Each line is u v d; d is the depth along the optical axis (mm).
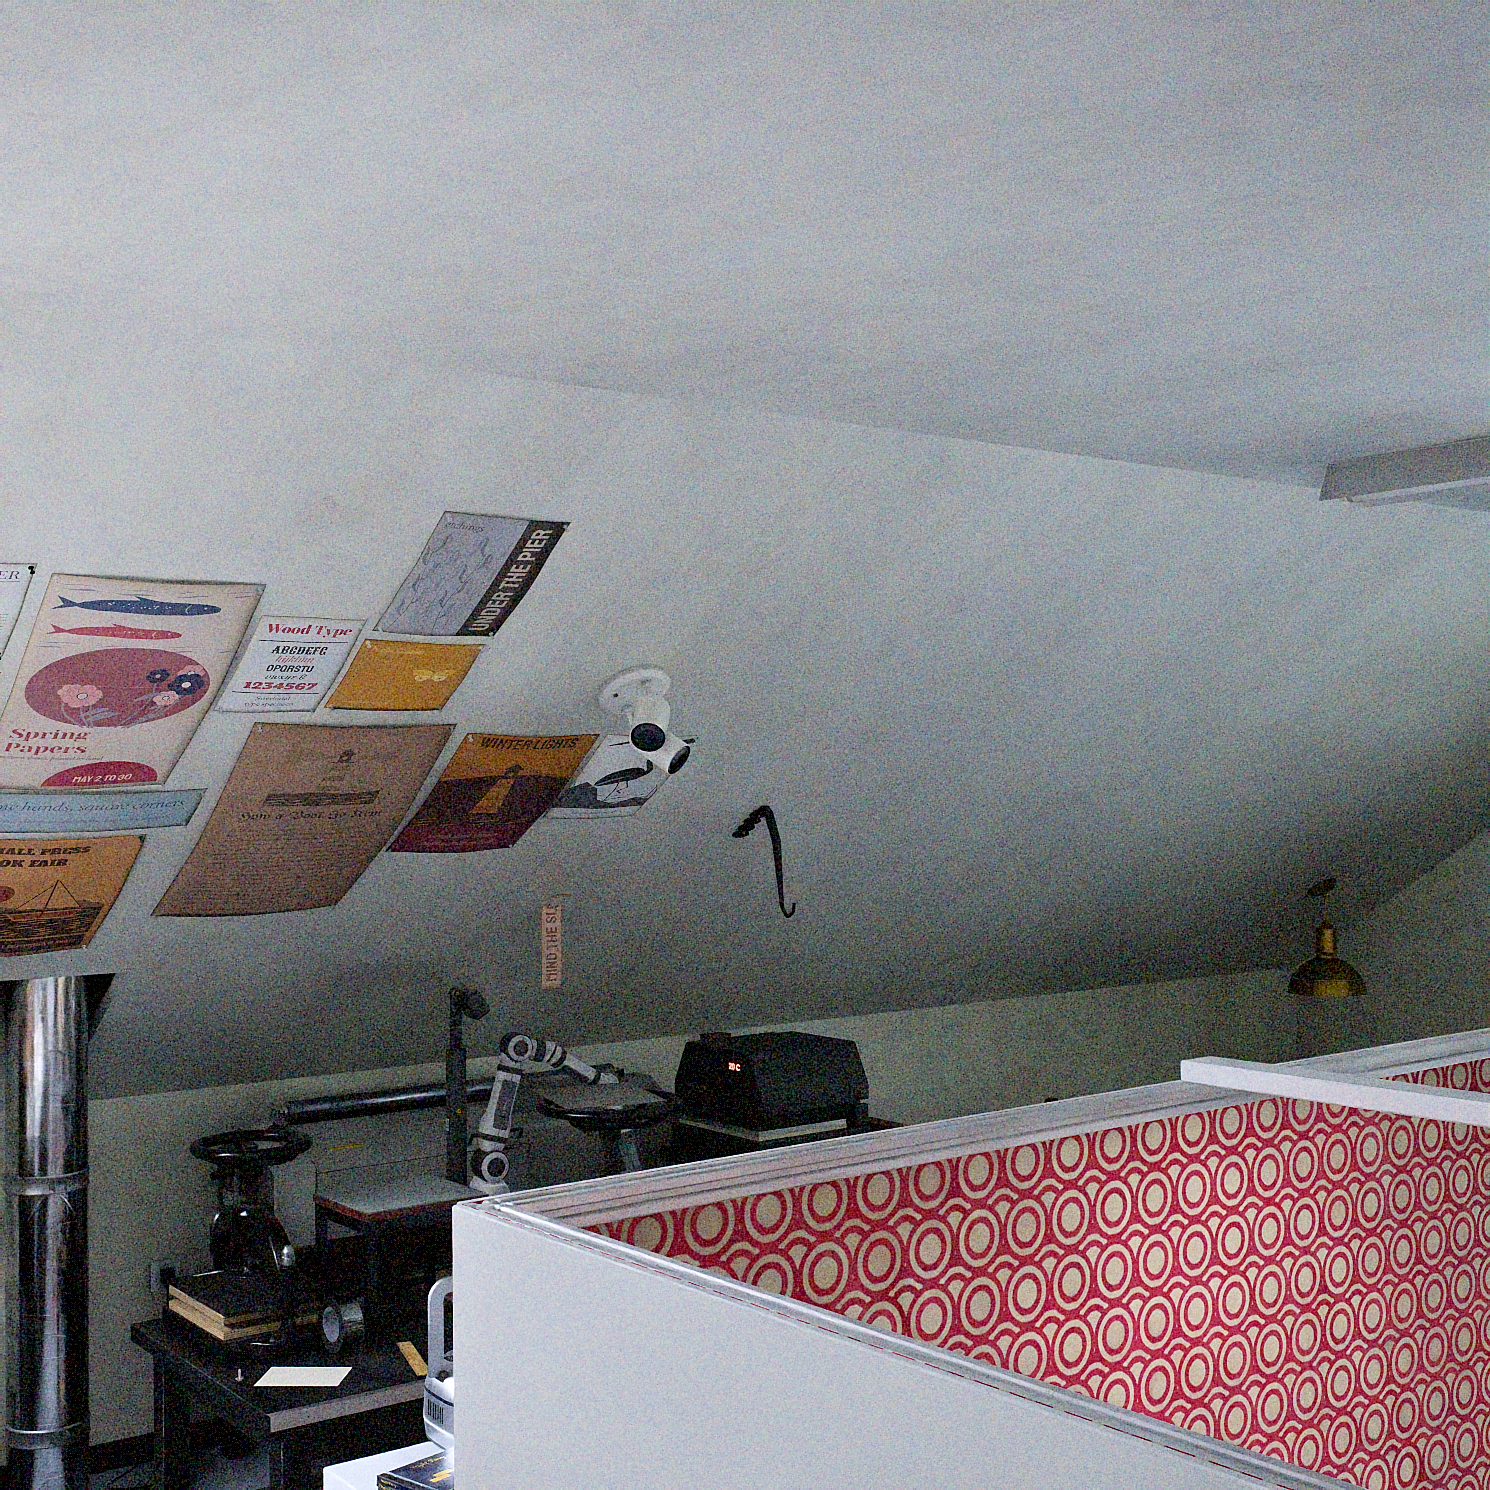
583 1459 913
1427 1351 1594
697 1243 1118
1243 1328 1440
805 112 1957
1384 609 5332
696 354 3067
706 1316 836
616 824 4773
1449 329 2948
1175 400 3485
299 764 3980
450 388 3191
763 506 3814
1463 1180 1635
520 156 2086
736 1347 818
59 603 3292
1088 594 4627
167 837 4073
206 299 2687
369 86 1871
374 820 4272
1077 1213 1326
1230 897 7059
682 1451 849
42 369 2838
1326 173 2174
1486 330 2957
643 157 2094
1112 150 2086
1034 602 4563
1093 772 5582
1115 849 6195
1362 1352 1536
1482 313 2847
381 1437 3944
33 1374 4436
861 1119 5468
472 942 5059
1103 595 4659
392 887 4633
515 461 3416
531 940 5181
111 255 2459
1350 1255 1528
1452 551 5165
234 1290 4232
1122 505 4320
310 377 3052
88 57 1789
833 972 6233
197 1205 5221
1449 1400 1614
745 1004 6194
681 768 4642
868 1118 5656
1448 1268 1617
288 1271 4155
